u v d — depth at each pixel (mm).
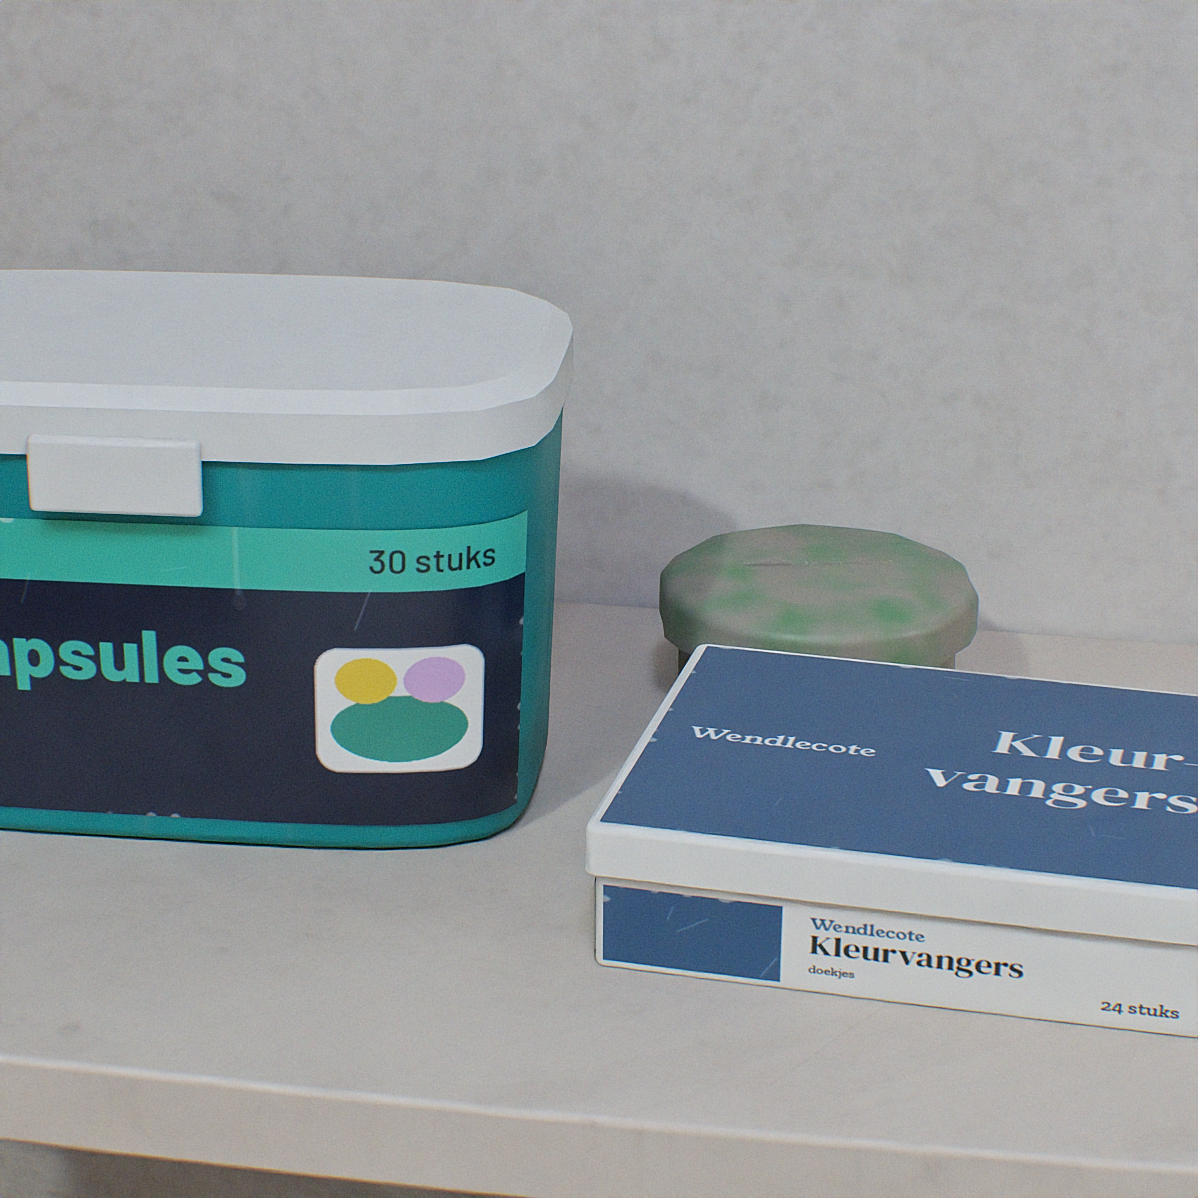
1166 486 834
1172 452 830
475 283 847
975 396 834
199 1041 637
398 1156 621
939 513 848
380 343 713
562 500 866
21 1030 640
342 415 675
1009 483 841
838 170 818
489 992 659
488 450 683
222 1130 626
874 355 835
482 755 716
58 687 710
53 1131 634
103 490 682
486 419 680
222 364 697
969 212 816
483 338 717
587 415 855
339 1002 654
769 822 658
